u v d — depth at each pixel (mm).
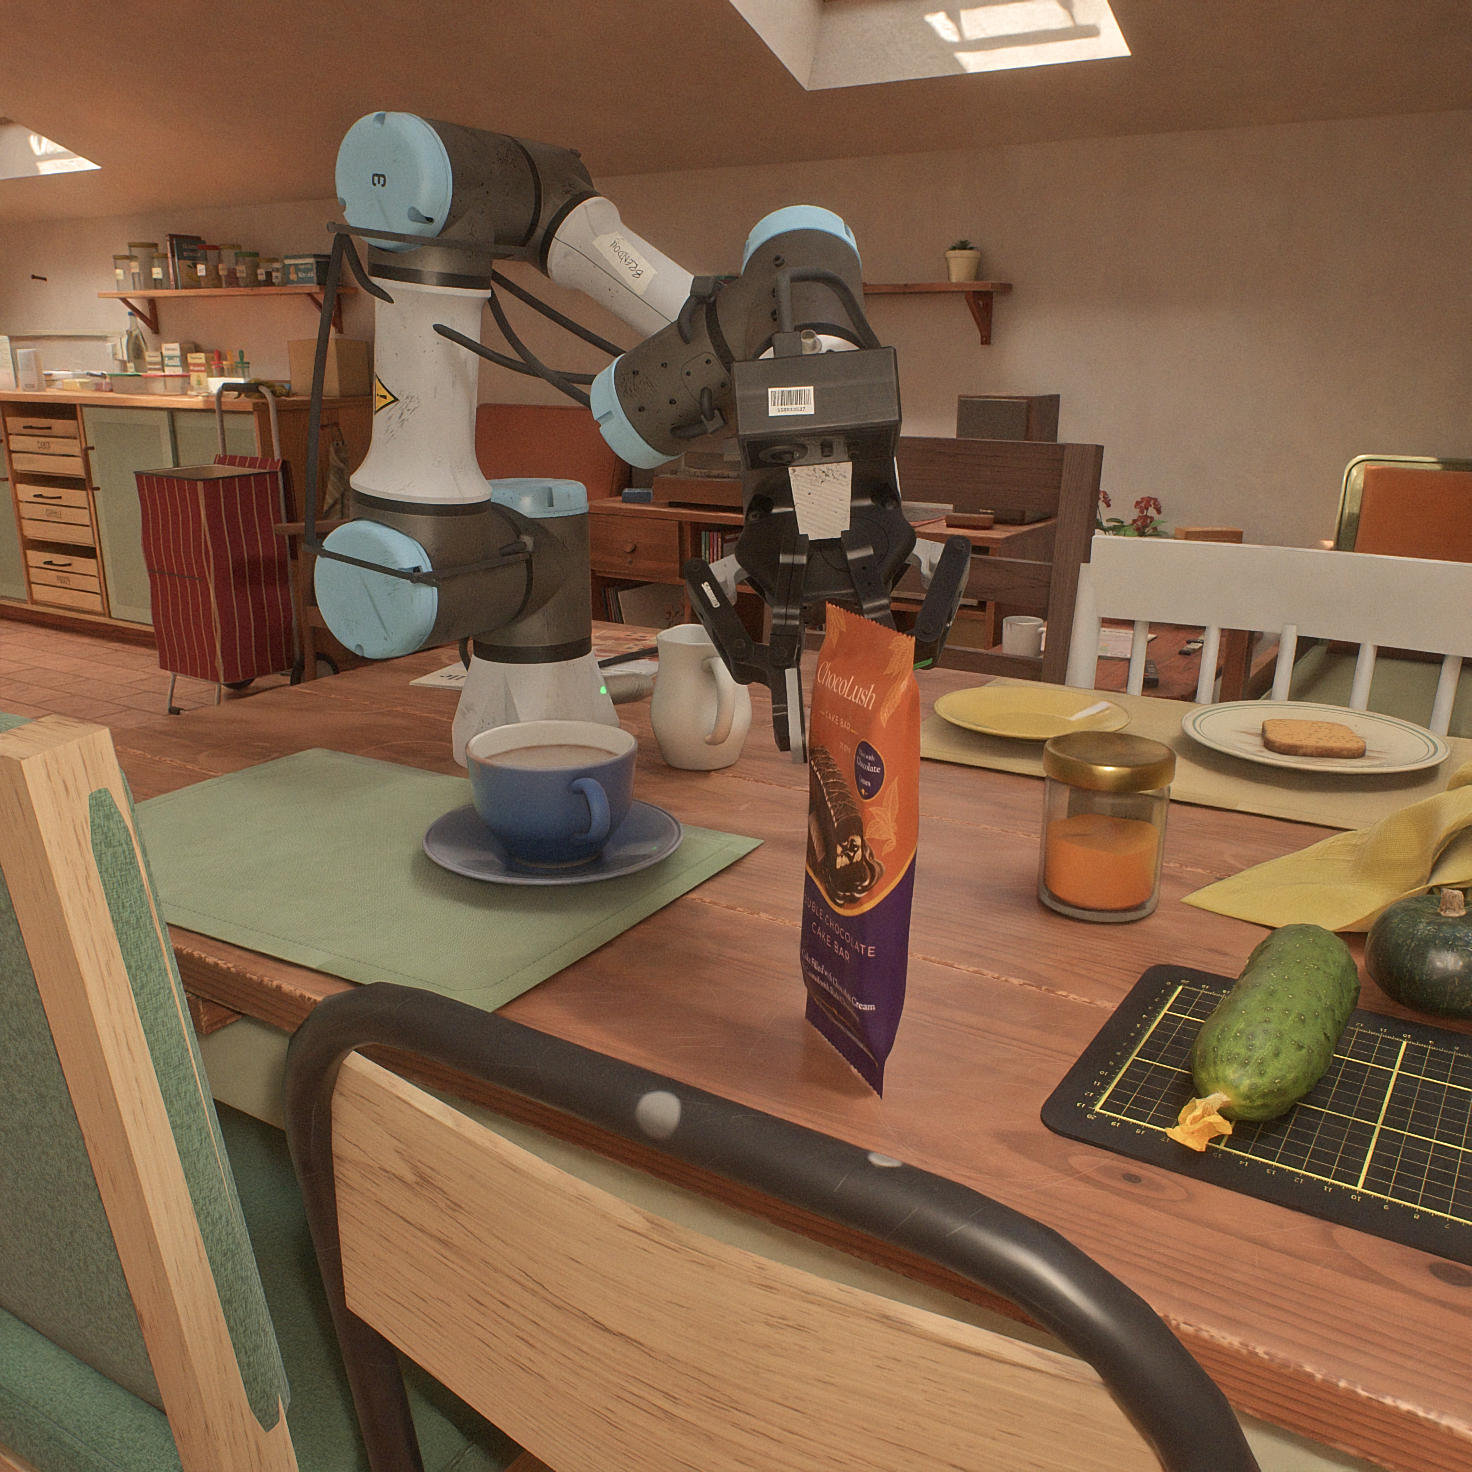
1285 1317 434
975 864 811
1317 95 2788
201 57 3623
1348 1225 478
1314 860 802
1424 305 2860
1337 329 2960
